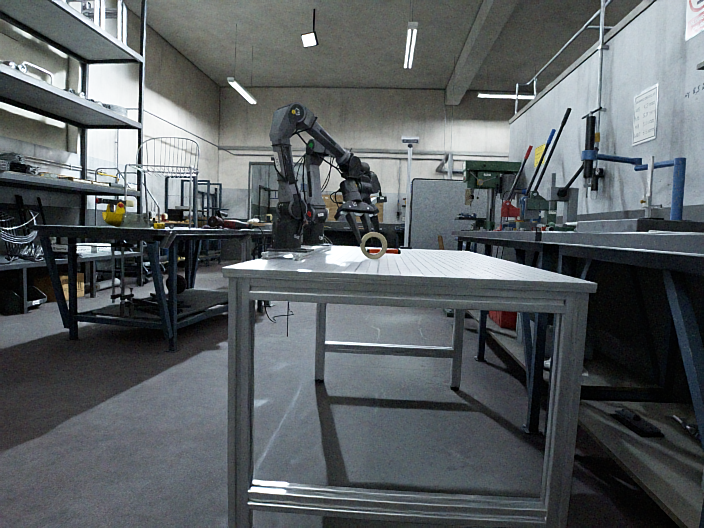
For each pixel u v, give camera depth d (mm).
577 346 949
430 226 7921
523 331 2036
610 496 1408
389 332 3691
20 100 4519
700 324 1623
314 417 1973
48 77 5240
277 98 10324
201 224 8832
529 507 989
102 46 5185
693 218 1834
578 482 1493
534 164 3957
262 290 995
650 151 2168
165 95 7863
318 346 2402
